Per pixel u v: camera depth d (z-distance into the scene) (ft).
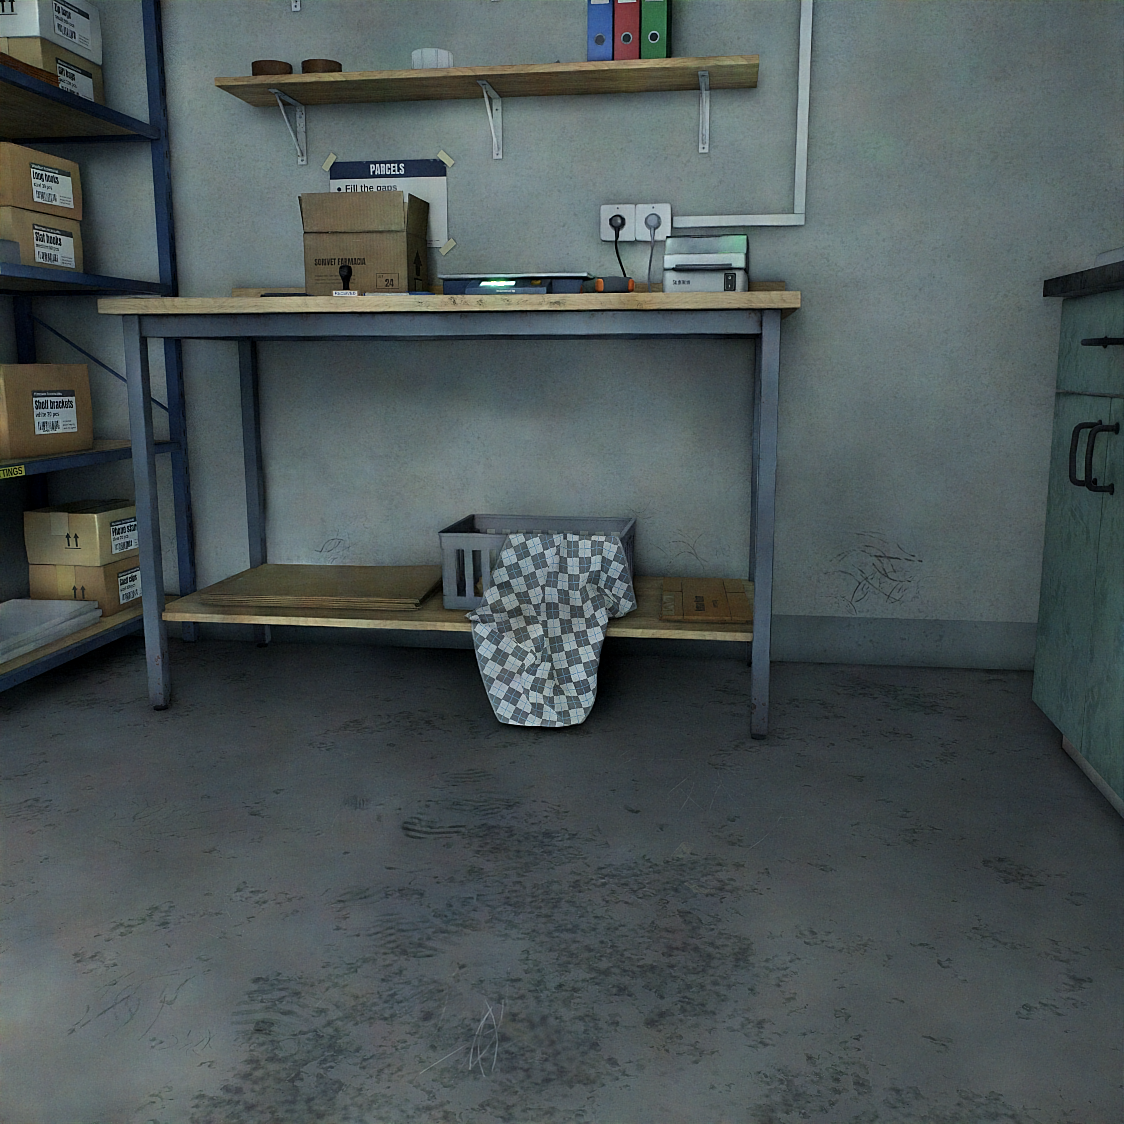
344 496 9.468
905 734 7.337
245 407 9.219
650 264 8.553
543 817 6.014
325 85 8.285
